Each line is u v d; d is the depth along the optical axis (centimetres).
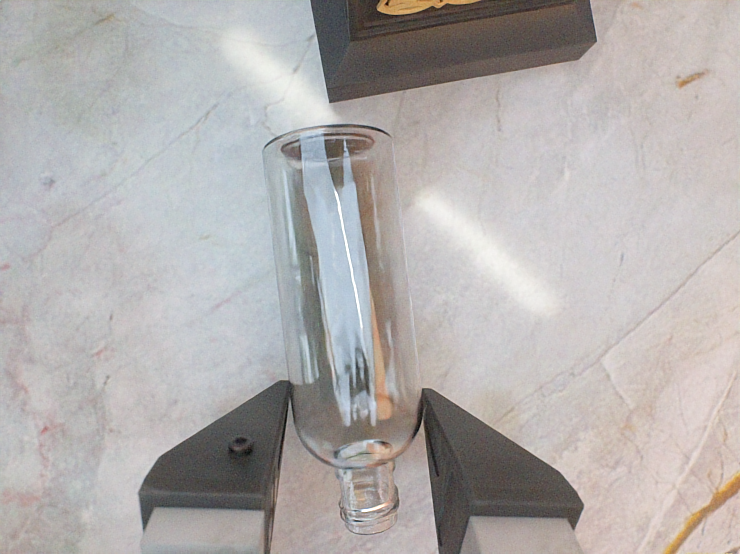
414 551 17.0
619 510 17.1
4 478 16.7
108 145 16.7
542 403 17.0
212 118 16.8
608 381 17.1
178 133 16.8
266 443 11.5
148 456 16.8
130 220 16.7
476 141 16.9
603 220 17.0
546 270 17.0
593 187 17.0
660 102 17.0
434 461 13.6
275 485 11.8
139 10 16.7
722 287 17.1
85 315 16.7
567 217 17.0
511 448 12.3
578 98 17.0
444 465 12.4
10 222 16.7
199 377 16.8
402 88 16.7
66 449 16.8
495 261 17.0
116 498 16.8
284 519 16.9
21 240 16.7
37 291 16.7
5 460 16.7
